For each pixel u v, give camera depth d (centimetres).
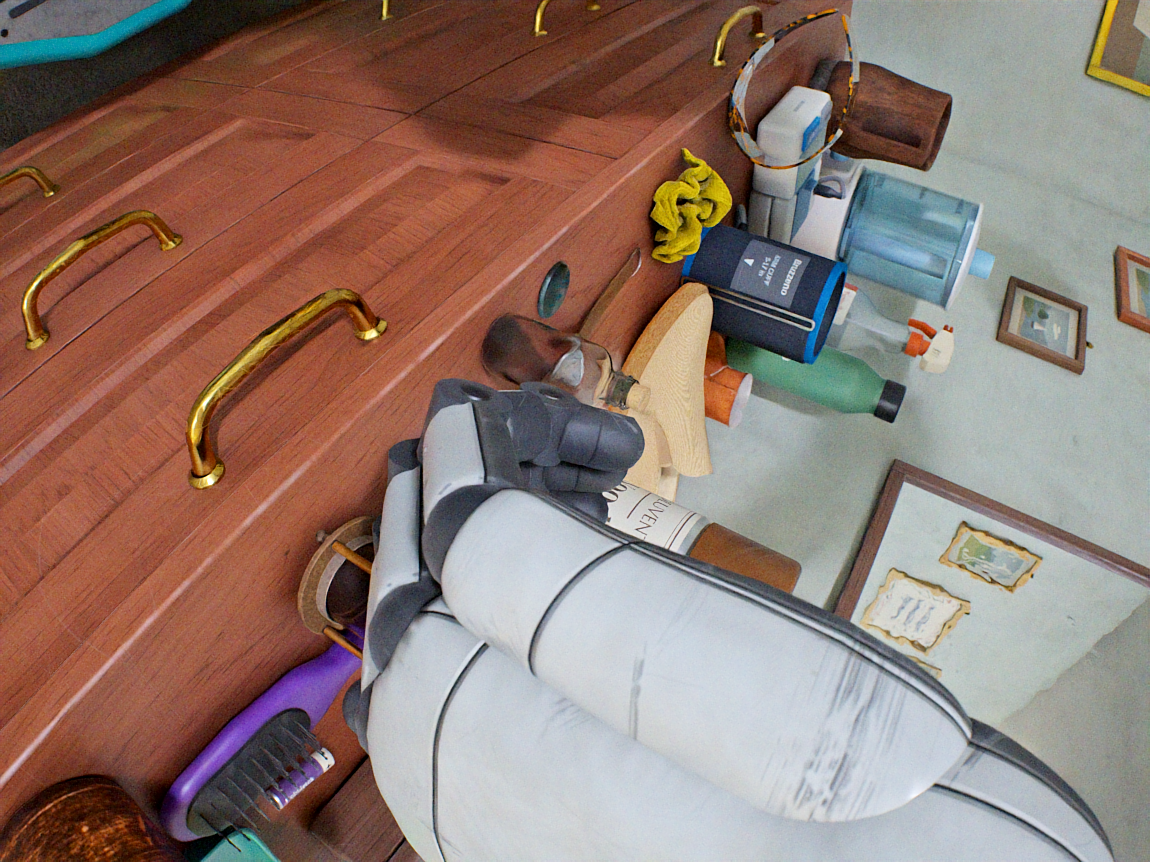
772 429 96.4
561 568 11.0
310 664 37.3
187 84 77.3
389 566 15.0
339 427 34.2
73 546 31.3
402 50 78.0
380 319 41.0
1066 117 131.6
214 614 30.5
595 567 11.0
